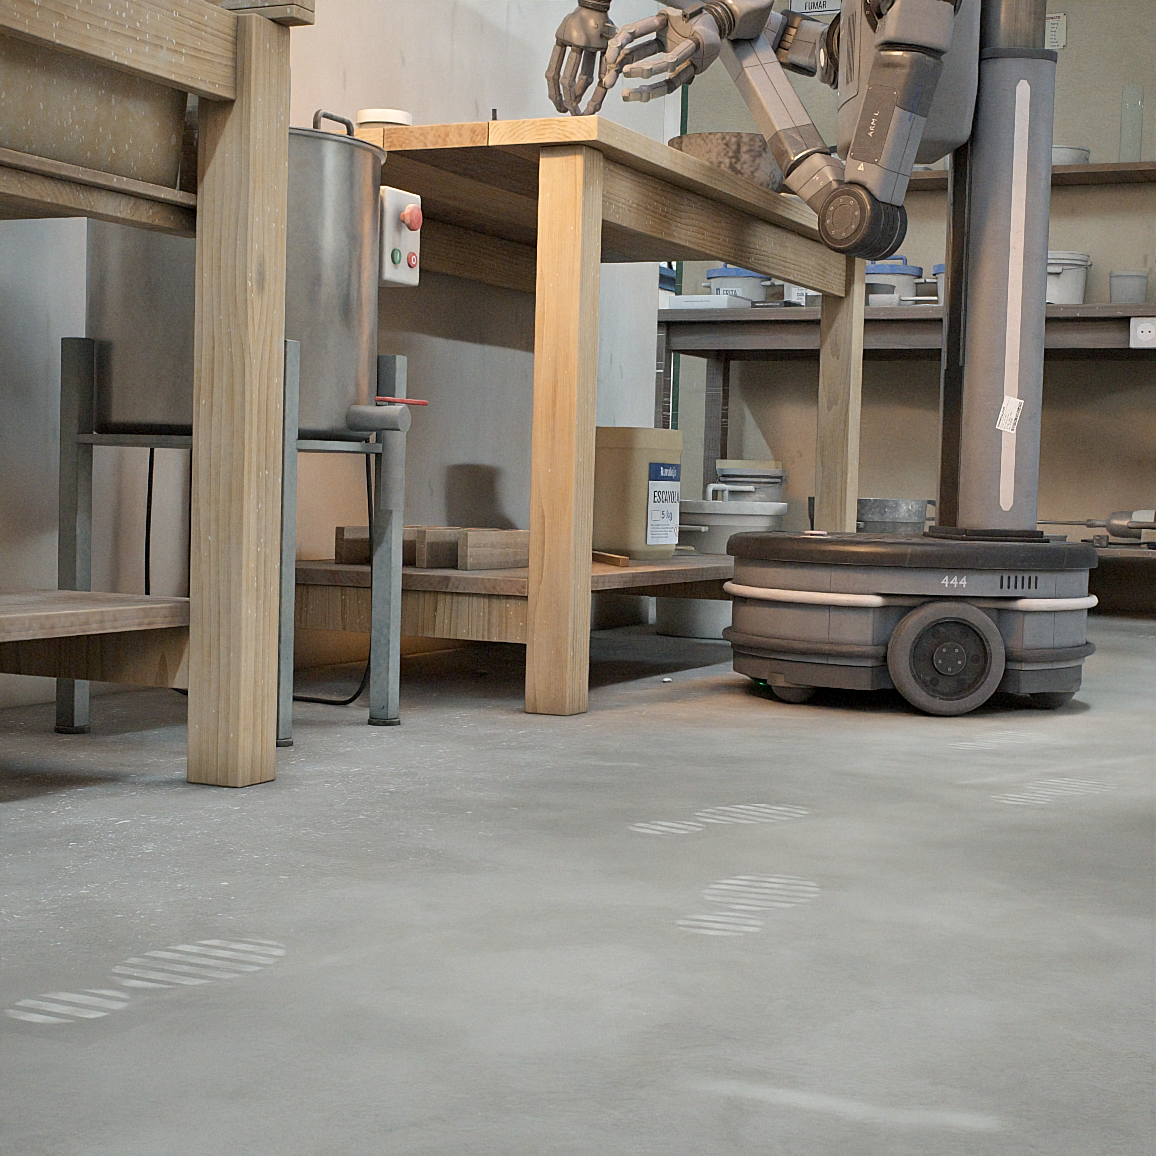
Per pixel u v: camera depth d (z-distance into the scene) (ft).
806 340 18.758
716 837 6.188
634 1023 4.022
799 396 20.783
